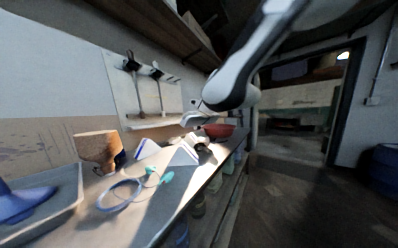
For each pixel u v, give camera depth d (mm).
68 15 312
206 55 683
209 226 348
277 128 3788
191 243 304
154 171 274
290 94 3374
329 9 111
